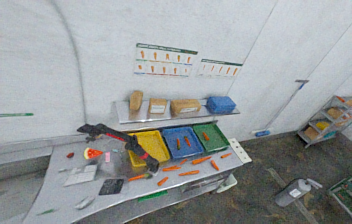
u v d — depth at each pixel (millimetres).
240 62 1755
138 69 1325
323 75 2779
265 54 1835
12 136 1335
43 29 979
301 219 2652
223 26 1388
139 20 1088
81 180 1325
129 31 1108
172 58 1389
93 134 1312
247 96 2247
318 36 2013
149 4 1051
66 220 1189
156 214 2036
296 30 1784
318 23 1852
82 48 1068
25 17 948
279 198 2695
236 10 1337
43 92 1172
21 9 934
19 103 1187
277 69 2119
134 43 1176
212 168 1826
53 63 1077
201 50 1457
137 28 1116
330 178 3632
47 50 1032
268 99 2549
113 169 1461
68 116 1346
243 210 2454
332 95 3612
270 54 1870
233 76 1853
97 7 974
